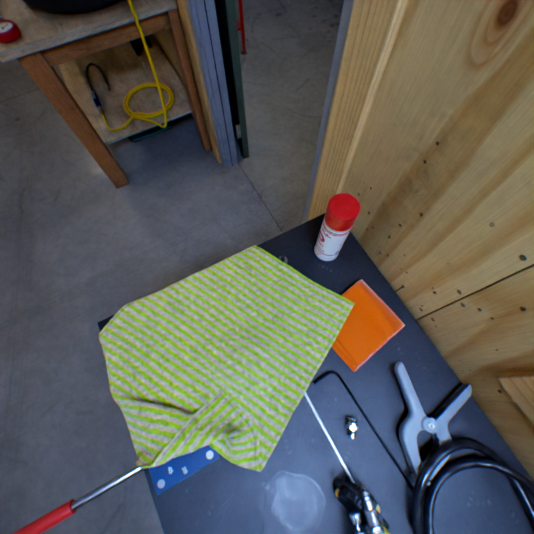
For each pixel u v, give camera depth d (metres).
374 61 0.469
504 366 0.539
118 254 1.807
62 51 1.273
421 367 0.671
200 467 0.597
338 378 0.665
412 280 0.674
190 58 1.554
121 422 1.459
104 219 1.903
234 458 0.594
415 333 0.700
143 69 2.025
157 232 1.861
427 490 0.575
